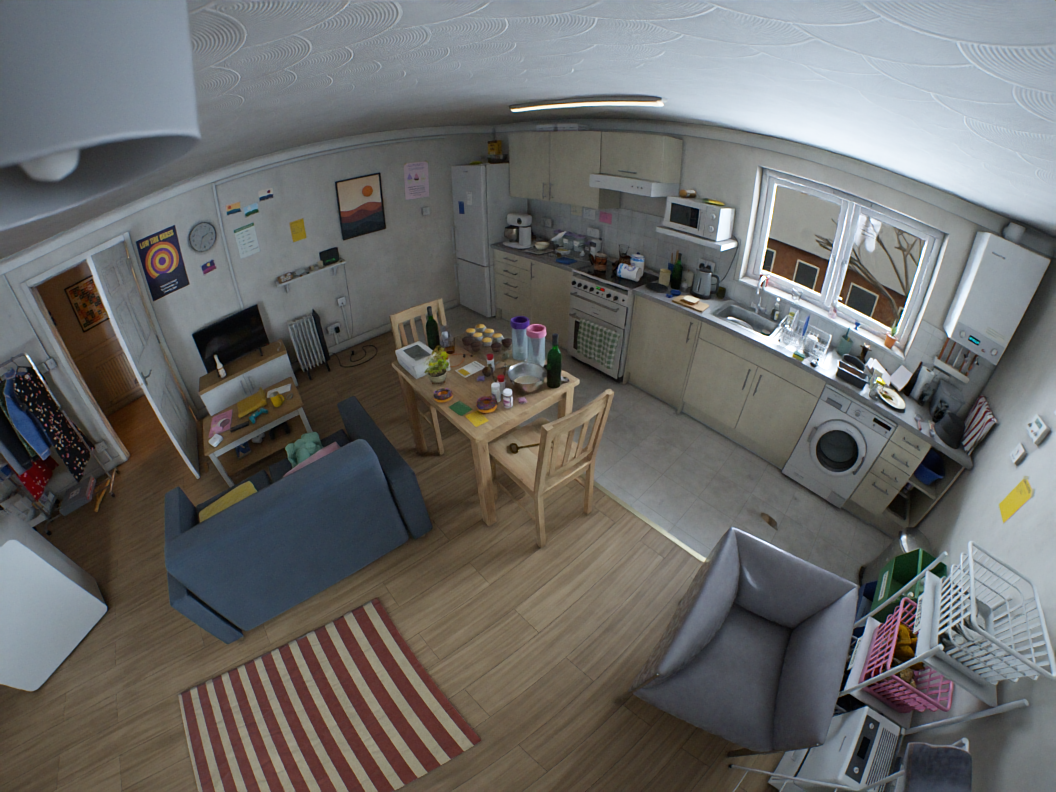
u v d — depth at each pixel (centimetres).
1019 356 91.4
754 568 119.5
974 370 129.4
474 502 233.0
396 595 177.7
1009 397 94.5
